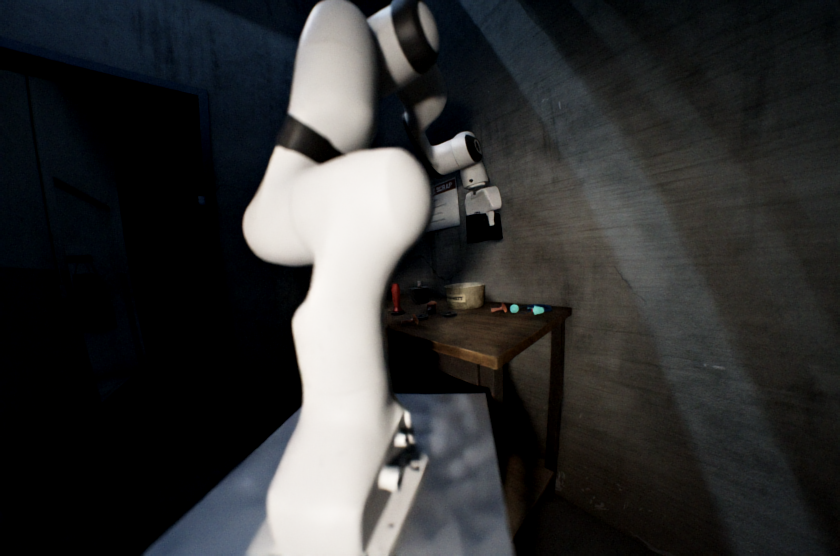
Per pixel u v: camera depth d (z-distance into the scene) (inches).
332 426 8.97
